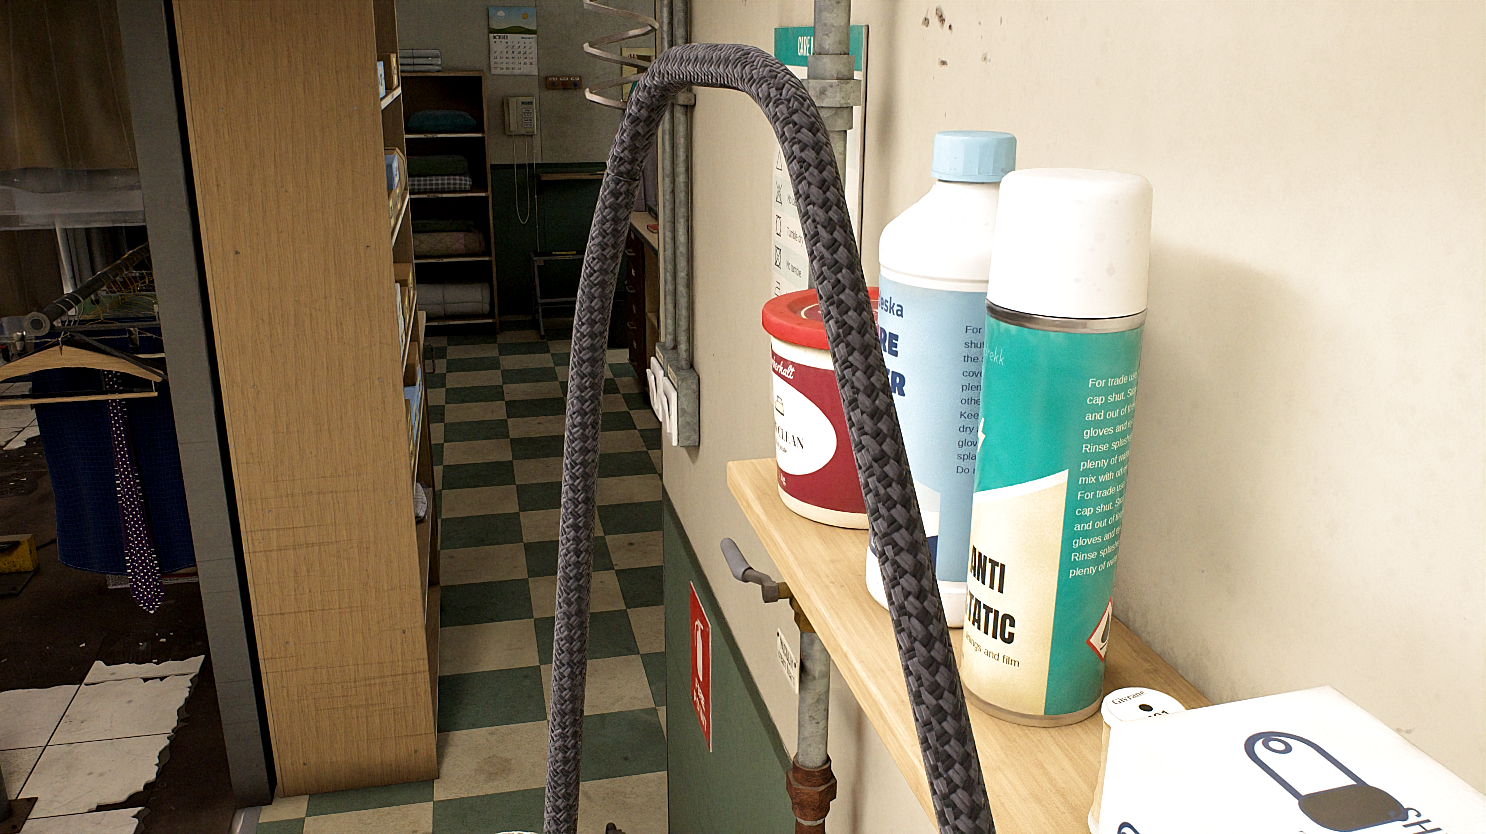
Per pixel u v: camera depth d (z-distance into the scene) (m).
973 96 0.740
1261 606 0.492
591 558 0.402
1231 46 0.487
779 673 1.354
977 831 0.240
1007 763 0.480
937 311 0.542
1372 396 0.422
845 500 0.701
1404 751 0.359
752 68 0.291
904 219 0.560
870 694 0.538
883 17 0.886
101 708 3.221
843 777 1.124
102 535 3.211
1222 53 0.493
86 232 4.070
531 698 3.309
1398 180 0.402
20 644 3.568
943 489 0.566
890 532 0.255
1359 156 0.420
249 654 2.717
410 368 3.274
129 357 2.783
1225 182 0.497
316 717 2.811
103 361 2.719
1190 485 0.537
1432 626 0.400
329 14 2.360
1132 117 0.564
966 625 0.524
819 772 1.027
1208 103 0.505
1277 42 0.458
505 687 3.364
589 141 7.686
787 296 0.749
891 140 0.888
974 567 0.510
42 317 2.548
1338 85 0.427
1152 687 0.537
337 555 2.704
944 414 0.555
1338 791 0.340
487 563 4.160
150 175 2.347
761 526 0.732
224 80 2.350
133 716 3.187
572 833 0.410
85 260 3.973
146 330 3.096
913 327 0.552
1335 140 0.431
